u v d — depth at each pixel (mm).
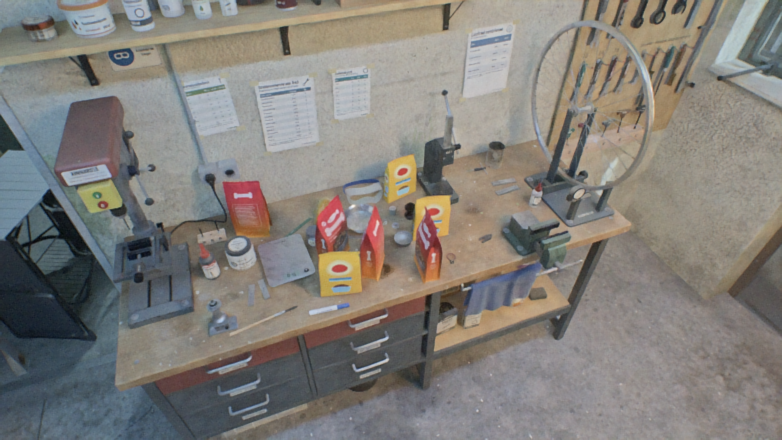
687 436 2117
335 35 1600
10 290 2220
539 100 2147
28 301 2256
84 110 1346
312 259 1722
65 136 1247
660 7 1990
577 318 2584
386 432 2136
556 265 1617
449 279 1650
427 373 2163
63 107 1439
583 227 1839
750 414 2190
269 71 1600
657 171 2767
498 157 2073
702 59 2338
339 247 1658
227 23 1264
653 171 2795
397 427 2152
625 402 2234
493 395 2262
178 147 1661
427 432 2135
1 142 3179
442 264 1702
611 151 2603
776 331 2514
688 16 2084
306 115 1754
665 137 2658
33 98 1394
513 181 2043
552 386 2295
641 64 1468
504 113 2123
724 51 2261
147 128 1575
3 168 2281
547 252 1600
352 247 1765
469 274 1667
